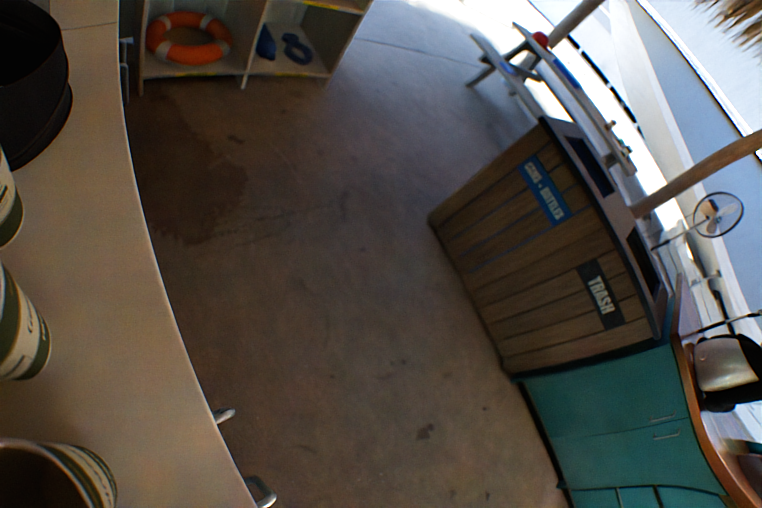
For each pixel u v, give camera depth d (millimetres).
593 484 1276
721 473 789
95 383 195
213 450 217
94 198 243
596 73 13111
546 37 2518
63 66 207
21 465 120
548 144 1192
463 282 1704
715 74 8703
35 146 213
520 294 1449
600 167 1320
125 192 260
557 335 1341
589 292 1180
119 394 201
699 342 1022
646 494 1020
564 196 1175
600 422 1230
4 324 107
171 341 235
